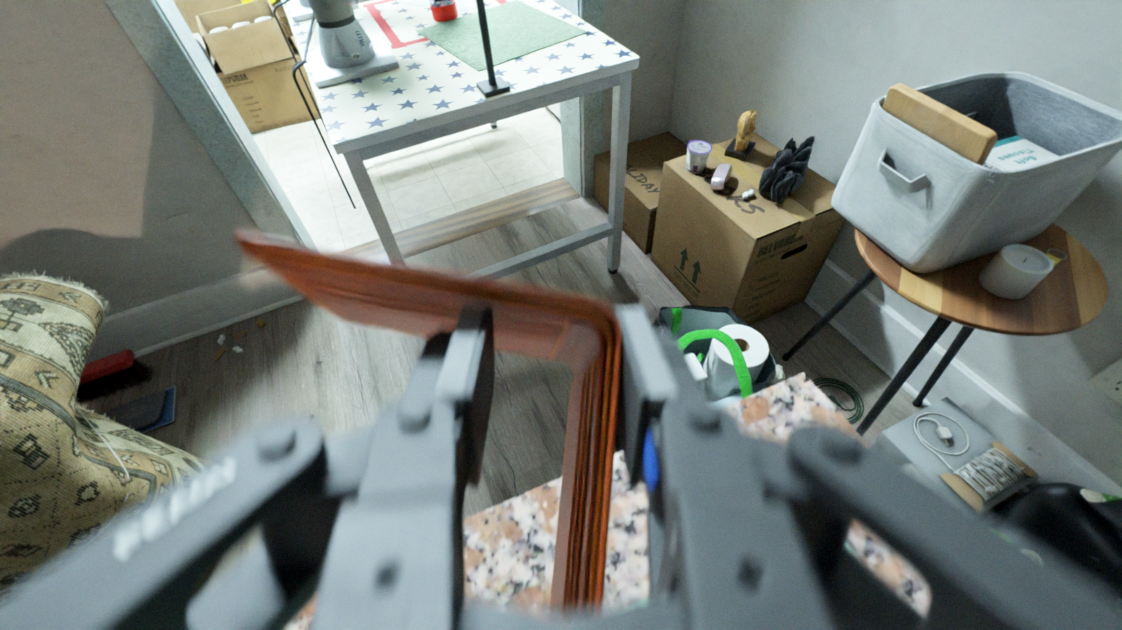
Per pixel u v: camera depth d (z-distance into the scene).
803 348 1.433
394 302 0.128
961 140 0.687
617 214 1.479
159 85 1.147
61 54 1.040
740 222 1.214
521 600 0.257
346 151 0.980
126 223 1.319
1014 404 1.104
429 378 0.092
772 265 1.291
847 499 0.063
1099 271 0.809
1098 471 0.997
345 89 1.115
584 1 1.427
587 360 0.136
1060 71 0.831
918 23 0.999
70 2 0.994
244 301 1.611
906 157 0.770
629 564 0.265
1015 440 1.109
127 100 1.141
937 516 0.059
